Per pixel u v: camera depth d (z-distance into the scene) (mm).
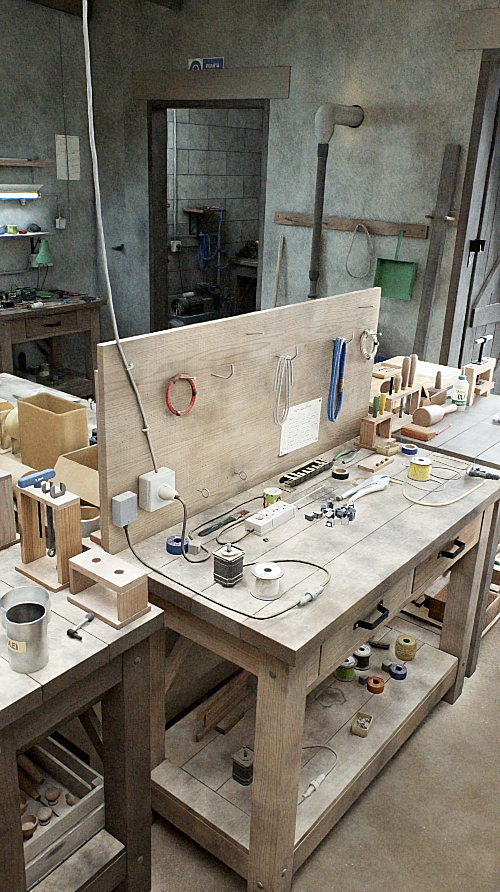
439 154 3982
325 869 2009
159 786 1998
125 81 5210
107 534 1775
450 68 3837
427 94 3941
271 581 1642
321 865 2020
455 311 4157
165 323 5759
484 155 3927
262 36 4457
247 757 1993
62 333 5131
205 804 1942
